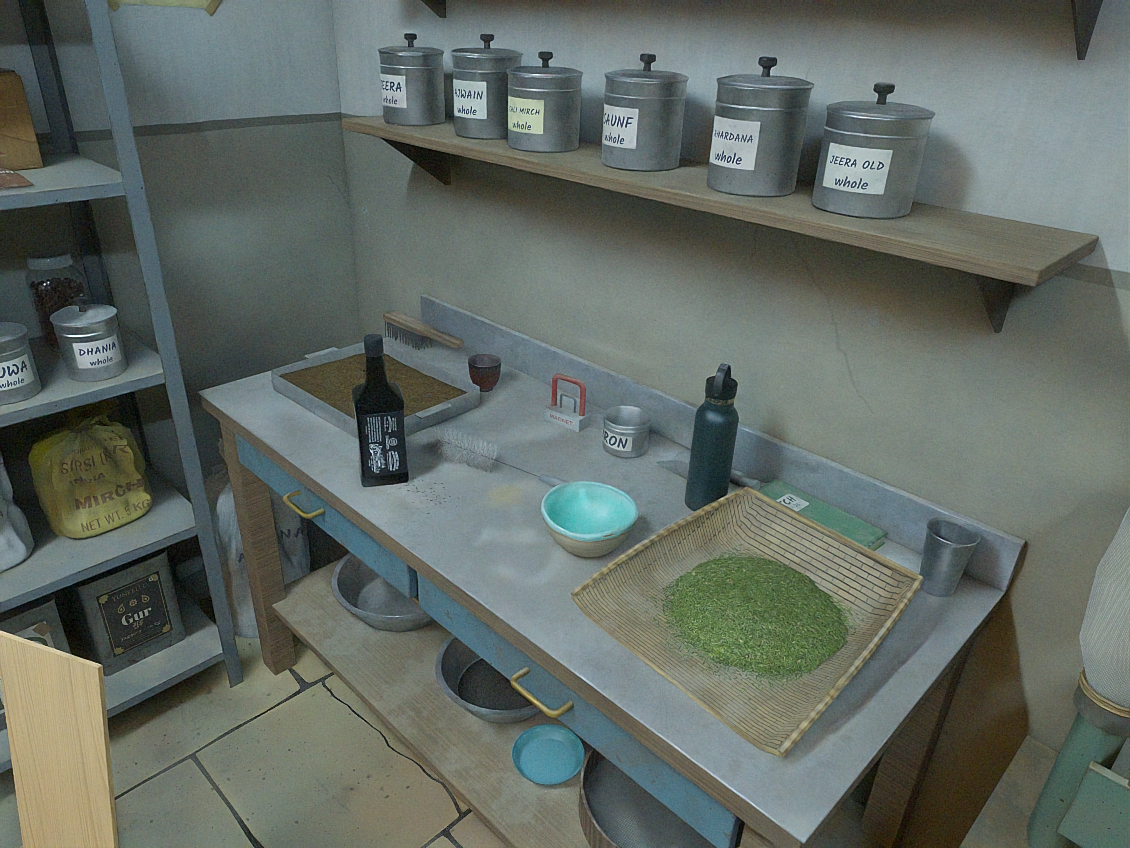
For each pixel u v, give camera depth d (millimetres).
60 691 1102
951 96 1101
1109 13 955
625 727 1029
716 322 1494
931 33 1094
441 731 1688
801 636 1104
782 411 1452
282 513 2151
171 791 1800
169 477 2157
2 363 1474
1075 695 870
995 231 1027
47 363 1677
